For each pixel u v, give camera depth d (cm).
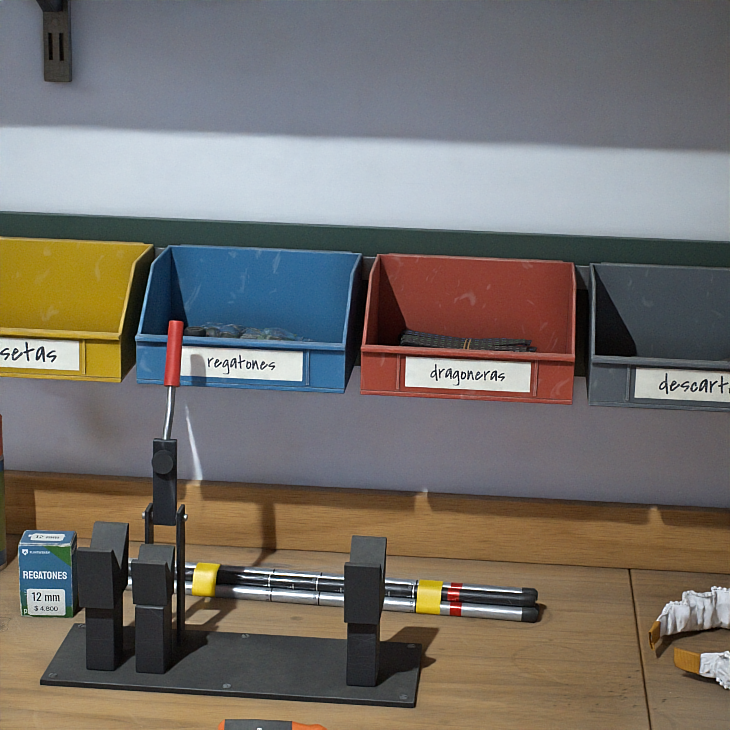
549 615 185.0
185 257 192.5
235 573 187.1
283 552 200.0
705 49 184.7
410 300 191.6
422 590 184.5
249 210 193.1
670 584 193.9
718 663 168.8
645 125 187.2
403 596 184.9
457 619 183.5
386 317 192.4
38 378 180.5
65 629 178.7
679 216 189.3
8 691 165.2
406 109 188.9
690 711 164.7
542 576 195.2
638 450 196.3
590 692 168.0
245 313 193.6
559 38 185.7
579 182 189.3
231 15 188.0
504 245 190.5
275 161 191.5
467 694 166.9
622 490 197.6
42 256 193.9
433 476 199.1
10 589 188.0
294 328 193.6
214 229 192.8
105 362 179.4
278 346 176.7
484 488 198.9
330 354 177.2
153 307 184.5
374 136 189.9
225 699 164.7
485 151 189.3
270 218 193.2
